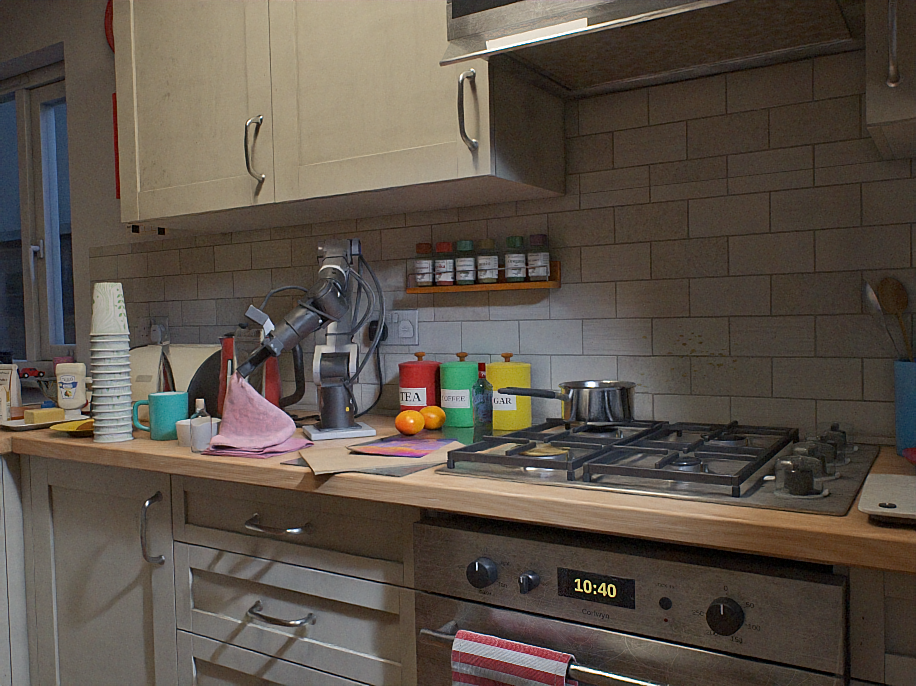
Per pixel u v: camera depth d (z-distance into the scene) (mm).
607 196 1656
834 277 1432
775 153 1476
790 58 1442
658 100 1590
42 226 3011
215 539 1501
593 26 1128
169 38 1896
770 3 1192
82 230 2655
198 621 1537
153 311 2465
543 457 1256
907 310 1372
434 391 1810
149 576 1625
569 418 1478
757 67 1488
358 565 1314
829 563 895
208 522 1521
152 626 1627
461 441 1544
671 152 1580
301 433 1723
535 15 1219
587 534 1158
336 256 1698
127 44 1969
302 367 1843
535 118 1583
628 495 1078
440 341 1895
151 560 1563
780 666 937
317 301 1549
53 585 1808
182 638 1565
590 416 1448
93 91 2591
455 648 1100
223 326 2298
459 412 1738
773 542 922
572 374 1715
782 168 1471
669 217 1587
